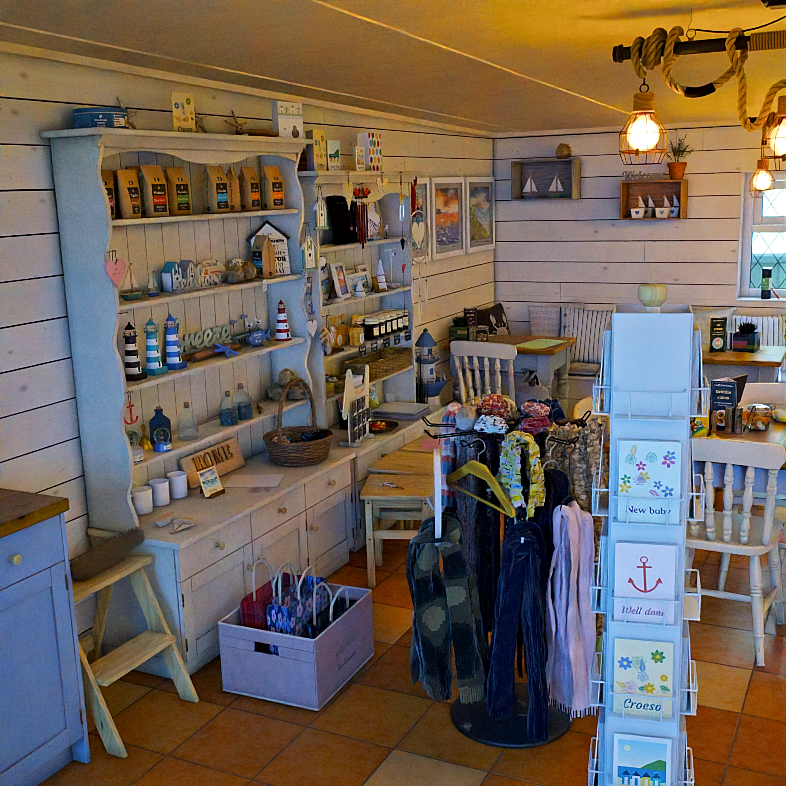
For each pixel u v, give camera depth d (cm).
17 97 328.3
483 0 269.4
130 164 376.7
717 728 324.3
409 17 290.9
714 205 664.1
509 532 304.6
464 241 678.8
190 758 316.5
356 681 362.6
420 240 558.3
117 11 275.4
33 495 299.8
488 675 307.4
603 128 683.5
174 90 399.5
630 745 202.3
